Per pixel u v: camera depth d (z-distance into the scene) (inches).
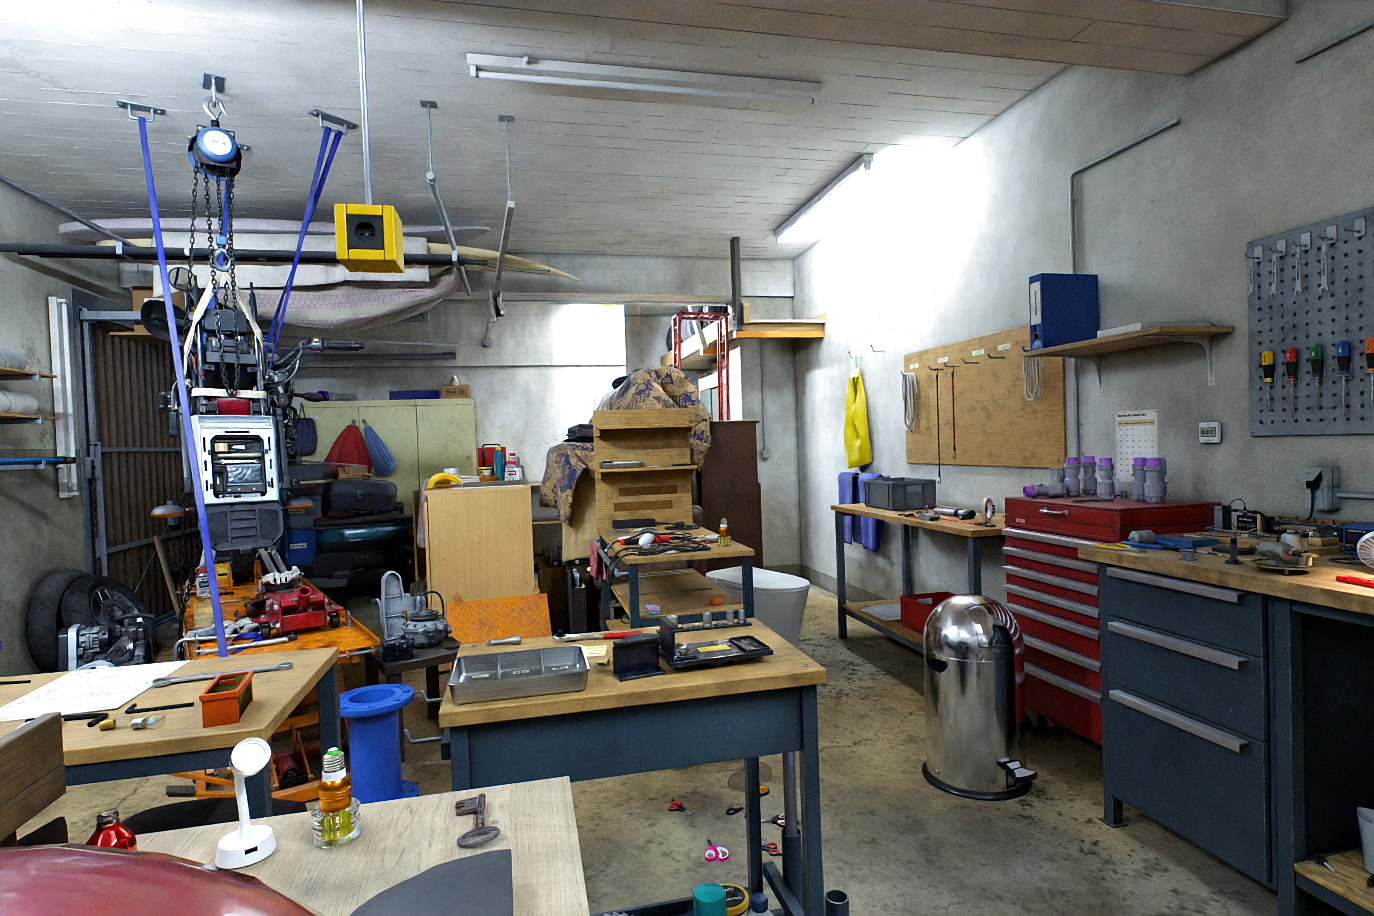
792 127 149.11
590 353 312.29
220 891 11.03
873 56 122.39
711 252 244.96
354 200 182.85
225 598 150.67
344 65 119.46
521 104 135.09
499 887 30.93
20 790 34.88
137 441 217.83
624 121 143.66
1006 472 149.28
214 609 101.24
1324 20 88.10
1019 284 143.18
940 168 167.88
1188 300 107.38
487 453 230.44
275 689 51.69
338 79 123.82
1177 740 81.67
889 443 196.20
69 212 144.06
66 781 42.17
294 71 120.78
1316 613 67.61
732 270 230.06
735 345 261.06
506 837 37.48
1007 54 98.51
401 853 36.33
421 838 37.68
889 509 165.38
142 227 175.39
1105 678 92.47
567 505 175.65
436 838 37.62
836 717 131.46
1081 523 116.09
